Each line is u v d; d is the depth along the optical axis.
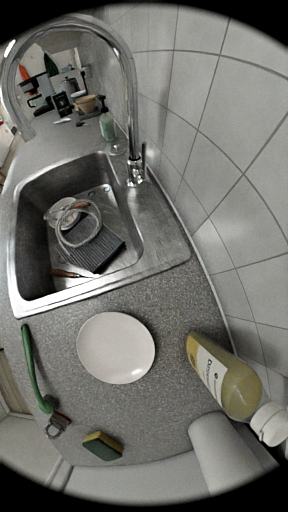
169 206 0.330
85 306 0.262
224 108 0.084
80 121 0.508
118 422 0.179
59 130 0.490
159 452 0.141
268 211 0.101
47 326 0.246
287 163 0.062
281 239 0.096
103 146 0.409
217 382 0.104
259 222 0.117
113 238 0.445
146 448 0.148
